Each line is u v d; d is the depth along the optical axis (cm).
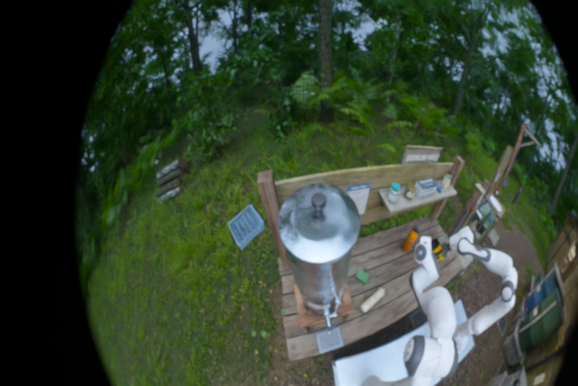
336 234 34.4
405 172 89.8
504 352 77.7
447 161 400.1
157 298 112.0
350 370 75.7
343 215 37.8
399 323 148.8
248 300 155.5
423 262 62.3
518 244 205.7
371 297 88.9
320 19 244.2
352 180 81.8
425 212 254.6
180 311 119.7
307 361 124.5
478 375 80.9
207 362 95.5
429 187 88.2
